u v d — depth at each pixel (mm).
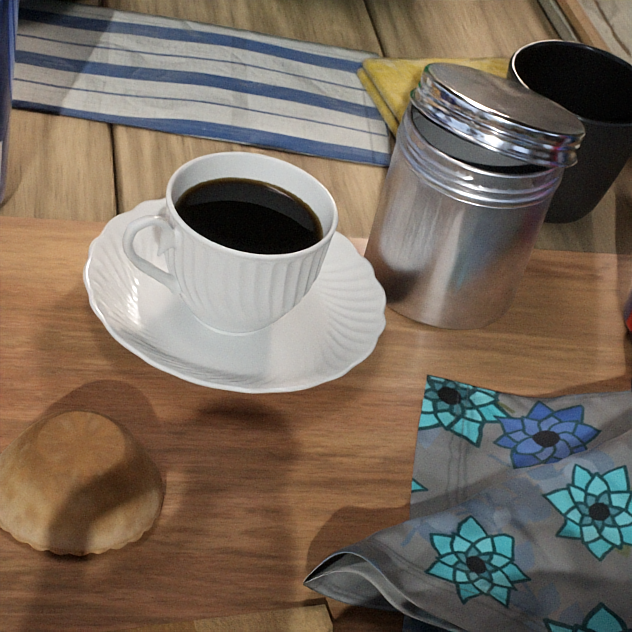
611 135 757
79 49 855
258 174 685
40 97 808
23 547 566
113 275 685
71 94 816
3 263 694
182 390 651
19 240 710
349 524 609
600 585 595
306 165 813
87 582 559
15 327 661
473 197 665
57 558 565
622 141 765
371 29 951
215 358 664
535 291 762
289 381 646
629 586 595
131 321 667
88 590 556
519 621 567
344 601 575
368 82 879
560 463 632
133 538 573
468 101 656
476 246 684
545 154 664
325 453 638
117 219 705
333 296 713
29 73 824
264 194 682
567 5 986
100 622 546
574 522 614
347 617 571
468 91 672
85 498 556
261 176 685
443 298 706
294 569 584
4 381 633
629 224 832
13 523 563
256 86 862
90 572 563
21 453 566
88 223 731
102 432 575
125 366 656
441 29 971
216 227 655
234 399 653
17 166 758
